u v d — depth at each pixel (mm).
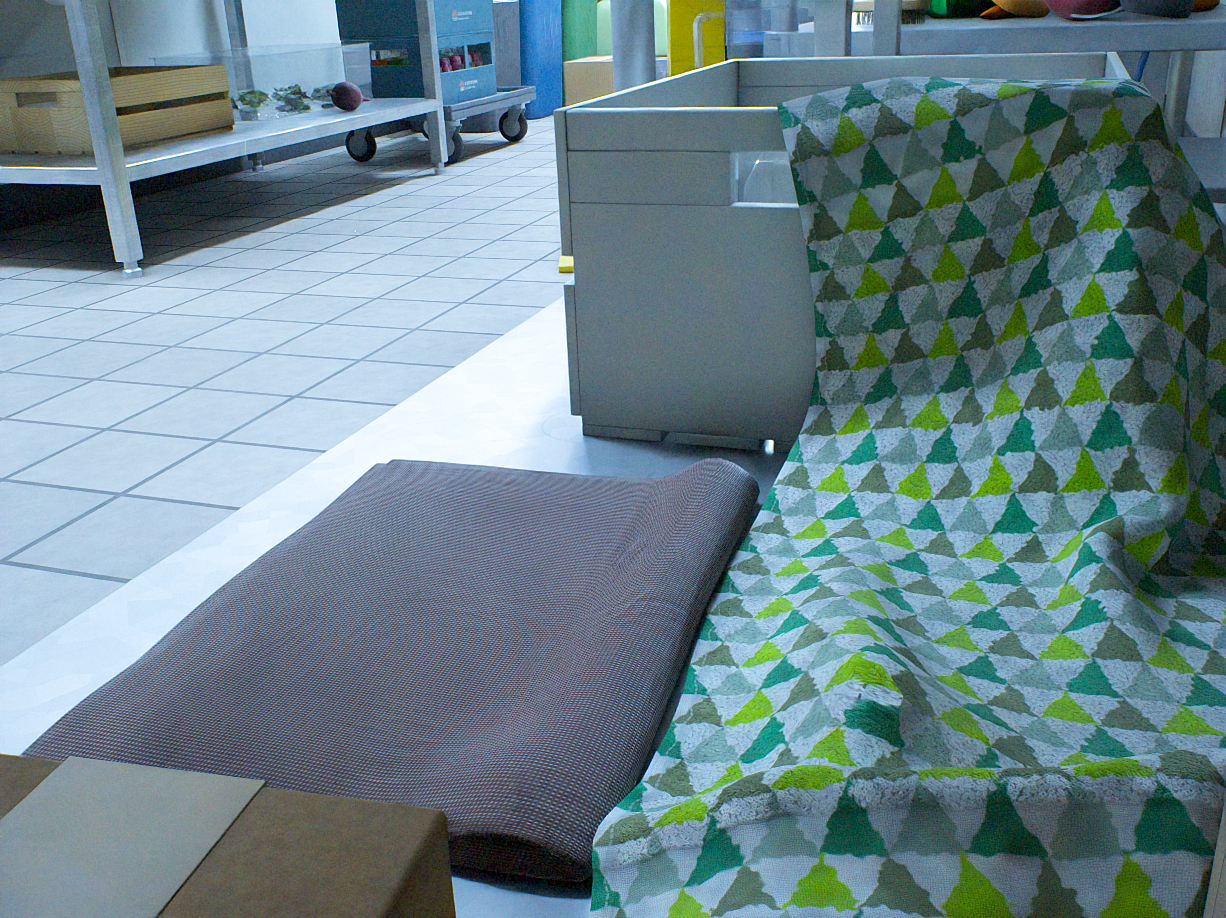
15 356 1726
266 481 1244
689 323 666
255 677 462
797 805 331
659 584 495
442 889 239
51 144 2326
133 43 3026
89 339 1798
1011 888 308
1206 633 469
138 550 1100
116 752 418
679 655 462
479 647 478
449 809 374
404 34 3333
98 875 224
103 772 254
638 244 659
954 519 559
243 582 532
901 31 1596
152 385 1570
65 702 463
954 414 588
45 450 1356
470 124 4149
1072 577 501
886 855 318
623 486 618
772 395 665
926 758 378
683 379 679
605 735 403
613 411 702
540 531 576
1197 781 312
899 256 606
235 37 3318
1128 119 550
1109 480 532
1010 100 568
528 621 495
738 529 566
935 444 586
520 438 714
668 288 662
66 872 225
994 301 591
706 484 582
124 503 1204
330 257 2290
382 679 458
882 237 599
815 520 576
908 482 581
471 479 634
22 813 242
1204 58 2669
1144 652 448
